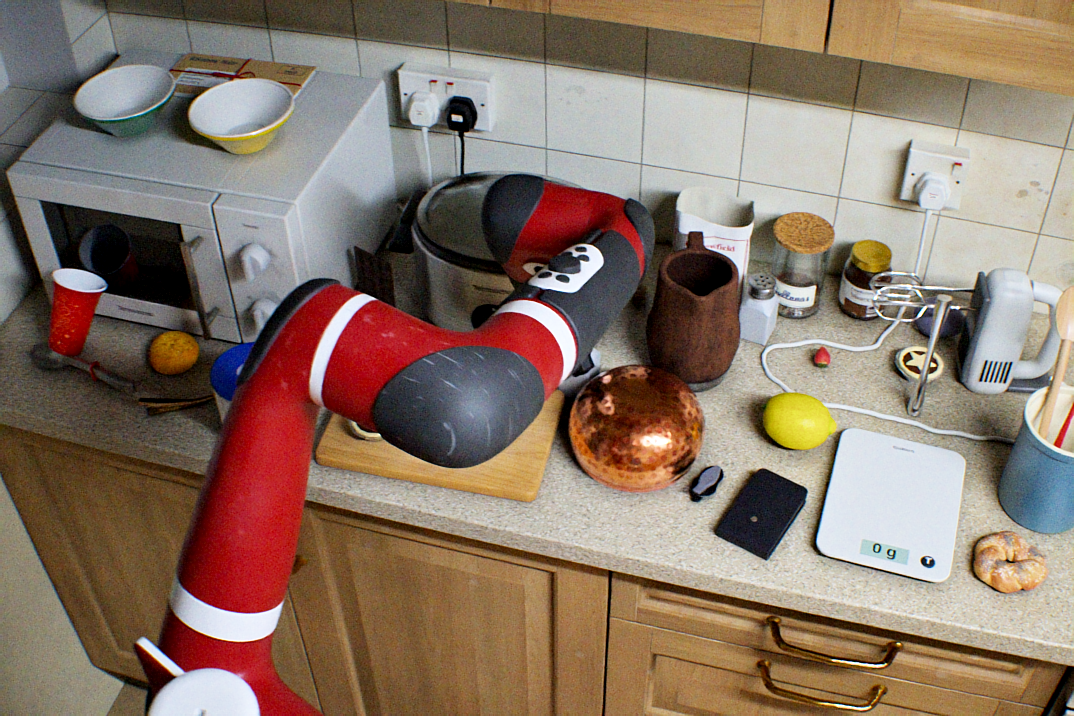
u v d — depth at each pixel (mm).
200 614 1117
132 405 1721
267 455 1078
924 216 1798
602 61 1779
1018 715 1589
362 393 1026
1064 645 1421
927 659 1572
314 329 1037
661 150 1854
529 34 1782
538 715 1930
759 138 1791
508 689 1894
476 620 1787
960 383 1738
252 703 877
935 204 1710
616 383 1609
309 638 1961
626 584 1625
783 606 1512
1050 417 1512
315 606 1888
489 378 1018
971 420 1687
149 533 1891
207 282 1719
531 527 1564
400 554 1729
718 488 1606
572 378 1696
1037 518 1526
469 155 1961
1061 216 1728
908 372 1725
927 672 1578
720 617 1628
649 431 1560
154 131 1743
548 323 1114
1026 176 1702
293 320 1047
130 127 1698
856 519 1543
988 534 1544
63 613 2166
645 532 1556
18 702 2060
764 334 1781
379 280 1780
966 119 1672
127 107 1774
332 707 2103
